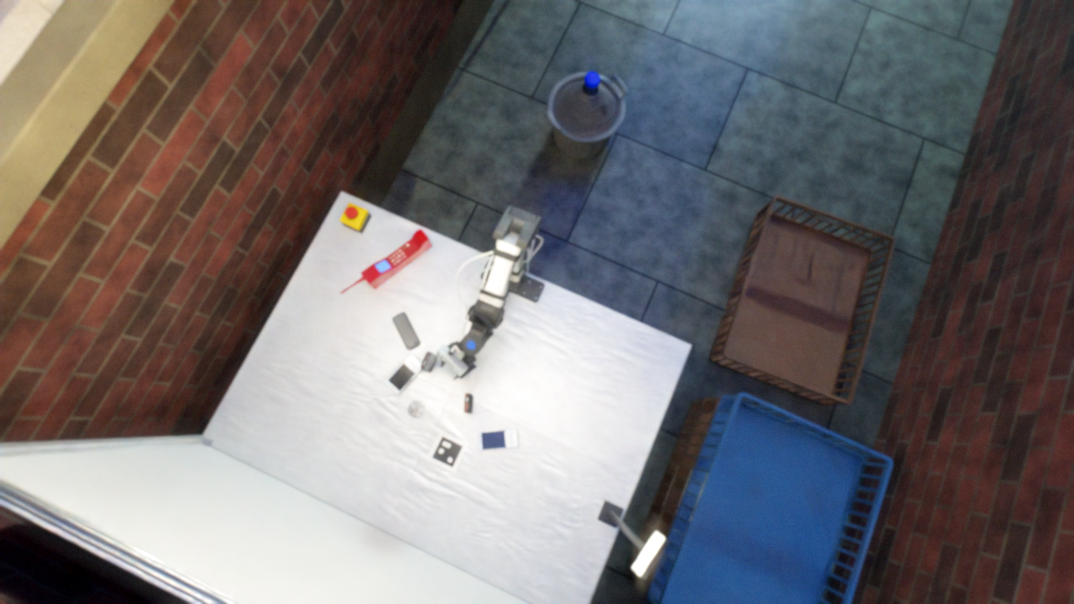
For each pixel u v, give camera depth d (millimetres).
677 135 2710
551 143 2698
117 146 1188
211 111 1392
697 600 1925
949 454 1962
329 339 1763
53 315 1218
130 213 1294
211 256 1630
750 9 2865
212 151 1454
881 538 2106
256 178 1671
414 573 1419
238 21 1351
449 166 2670
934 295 2444
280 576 1072
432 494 1665
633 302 2531
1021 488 1638
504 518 1651
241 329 1949
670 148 2695
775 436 2045
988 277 2163
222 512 1247
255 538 1191
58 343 1261
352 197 1867
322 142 1925
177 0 1173
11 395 1205
